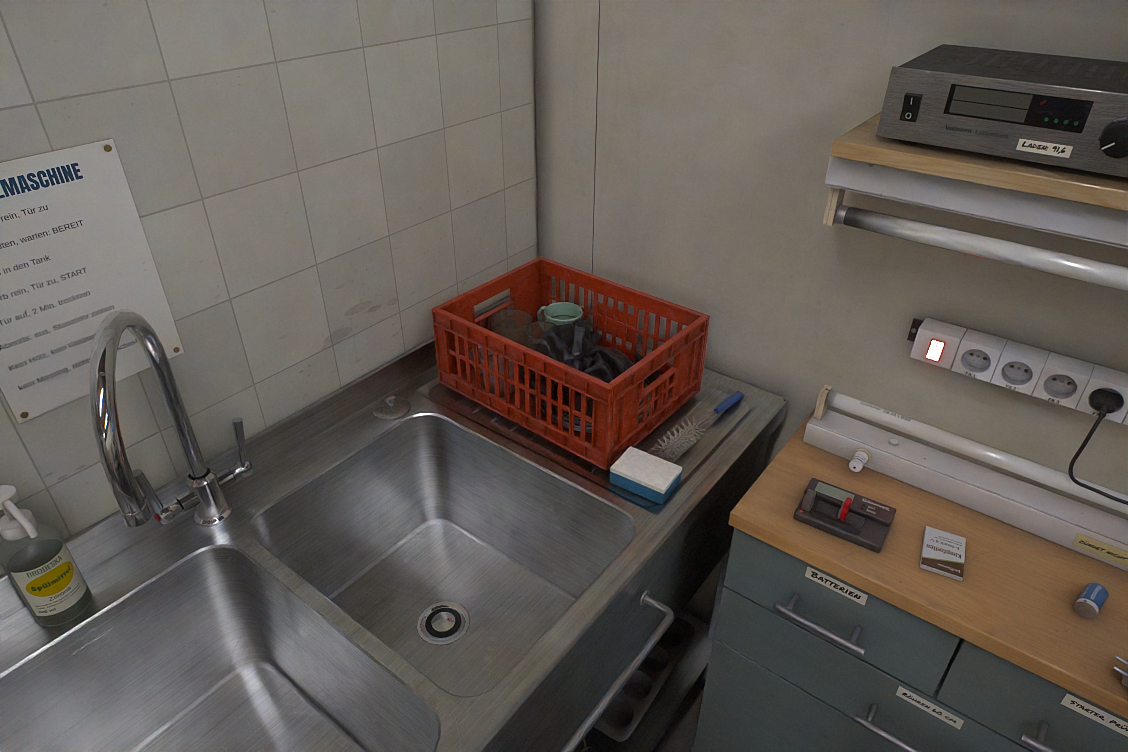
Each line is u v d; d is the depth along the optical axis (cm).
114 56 82.8
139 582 98.9
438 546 138.1
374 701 94.5
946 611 96.8
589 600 96.5
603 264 153.5
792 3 108.5
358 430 127.2
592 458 119.5
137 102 86.4
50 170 81.5
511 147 142.0
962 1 95.6
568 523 120.4
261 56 96.4
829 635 106.4
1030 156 78.3
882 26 102.6
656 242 142.7
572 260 158.5
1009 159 81.8
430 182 128.1
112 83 83.6
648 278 147.8
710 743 145.1
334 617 94.2
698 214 134.1
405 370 138.2
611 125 137.3
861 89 107.8
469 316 137.6
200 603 106.8
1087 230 78.5
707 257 137.0
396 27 111.6
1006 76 78.7
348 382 128.6
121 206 88.7
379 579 131.4
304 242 111.5
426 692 85.3
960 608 97.2
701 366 133.2
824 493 112.2
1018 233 103.4
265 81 98.0
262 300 109.1
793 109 115.2
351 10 104.6
